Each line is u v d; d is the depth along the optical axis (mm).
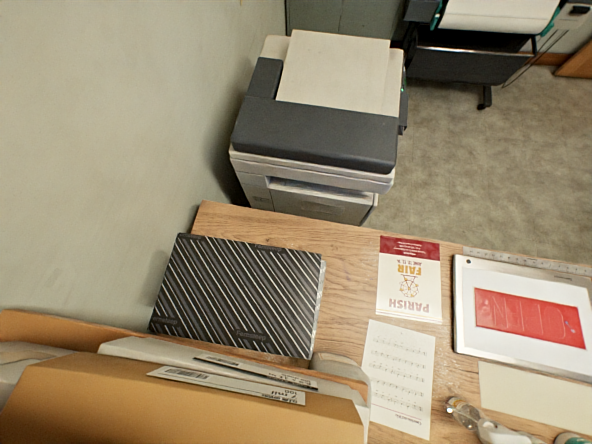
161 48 684
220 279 664
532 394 718
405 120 887
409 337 769
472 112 2159
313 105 822
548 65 2303
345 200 1034
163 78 710
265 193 1118
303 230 889
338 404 227
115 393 205
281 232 888
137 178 676
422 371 739
